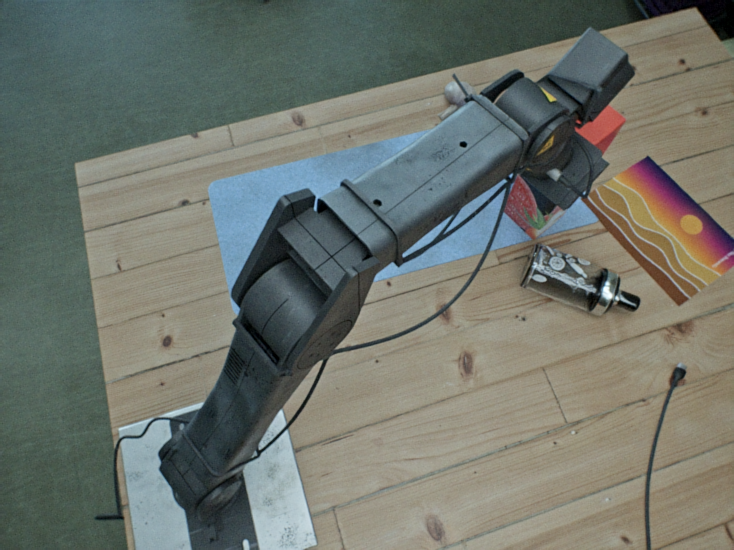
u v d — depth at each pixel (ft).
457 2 7.321
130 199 2.882
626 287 2.714
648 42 3.327
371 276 1.291
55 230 5.977
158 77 6.795
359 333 2.613
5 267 5.805
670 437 2.441
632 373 2.550
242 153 2.998
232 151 3.002
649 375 2.547
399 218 1.326
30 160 6.317
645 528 2.294
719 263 2.766
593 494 2.348
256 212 2.847
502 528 2.295
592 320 2.647
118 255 2.759
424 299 2.682
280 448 2.363
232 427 1.702
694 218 2.863
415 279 2.722
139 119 6.550
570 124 1.589
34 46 6.970
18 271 5.789
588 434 2.443
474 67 3.242
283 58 6.928
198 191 2.904
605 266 2.757
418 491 2.347
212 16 7.190
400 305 2.669
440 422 2.458
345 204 1.316
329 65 6.890
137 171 2.948
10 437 5.146
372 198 1.343
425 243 2.786
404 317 2.646
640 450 2.419
